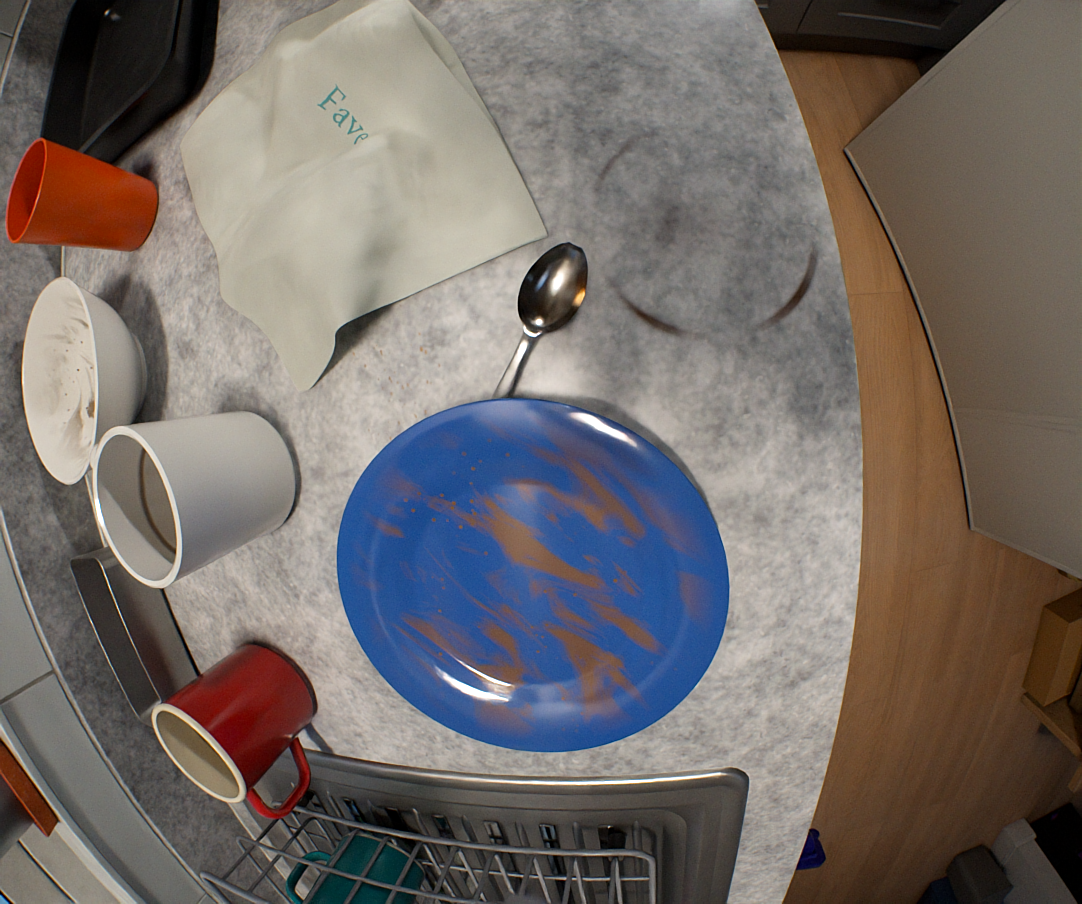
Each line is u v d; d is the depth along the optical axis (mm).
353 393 232
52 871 200
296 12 193
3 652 192
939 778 1094
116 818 234
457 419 199
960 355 788
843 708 1123
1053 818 932
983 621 981
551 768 256
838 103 822
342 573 225
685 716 232
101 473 172
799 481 198
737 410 198
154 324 253
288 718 248
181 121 222
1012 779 1021
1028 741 985
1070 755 934
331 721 285
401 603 233
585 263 190
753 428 198
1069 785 593
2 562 211
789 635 212
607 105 180
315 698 283
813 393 189
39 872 188
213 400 252
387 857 266
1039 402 579
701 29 161
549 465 204
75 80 214
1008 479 737
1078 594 849
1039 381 563
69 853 232
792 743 223
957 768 1072
